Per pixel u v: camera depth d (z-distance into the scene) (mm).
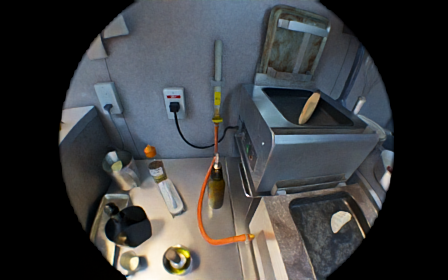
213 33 434
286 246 281
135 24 382
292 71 479
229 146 755
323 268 267
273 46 453
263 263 346
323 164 375
